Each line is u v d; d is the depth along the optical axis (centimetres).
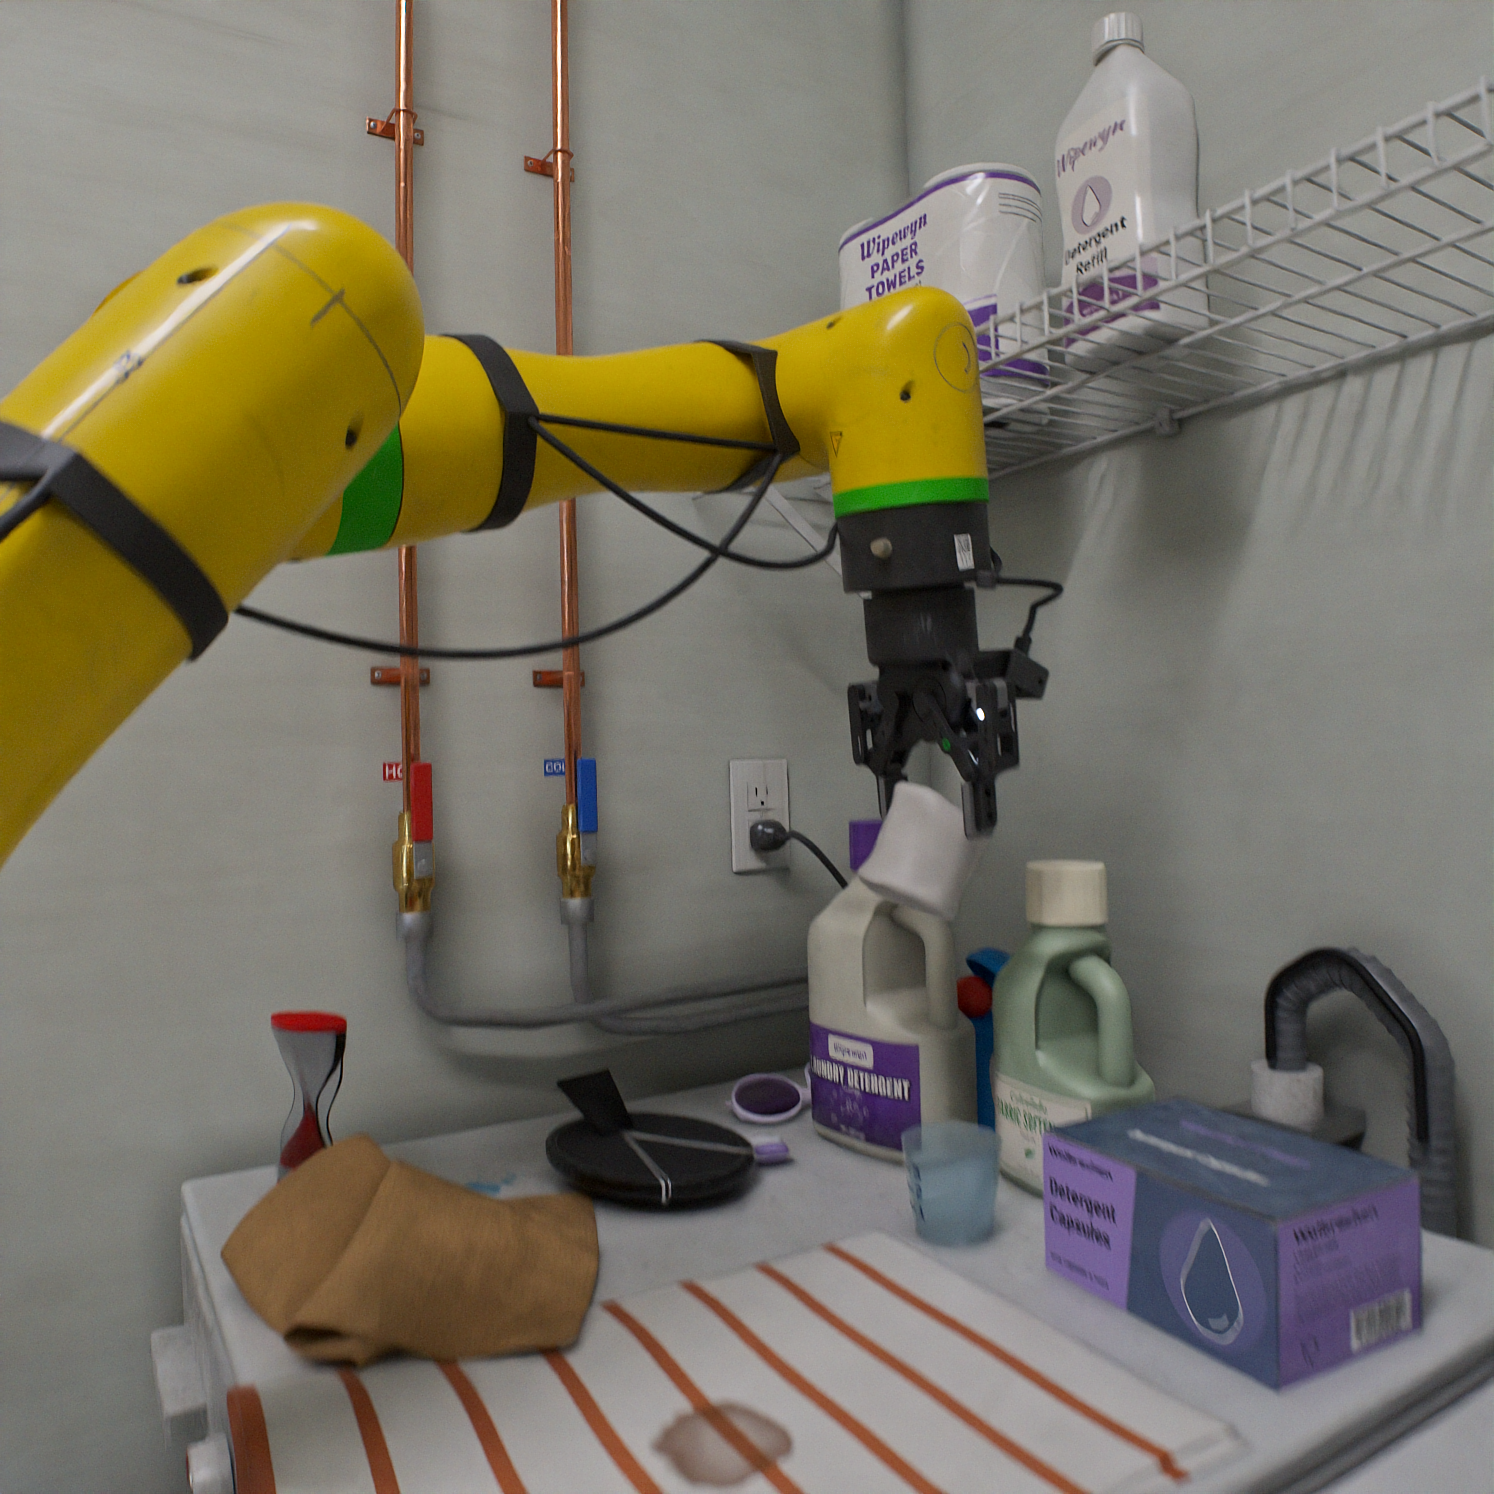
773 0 124.7
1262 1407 52.1
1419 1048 76.4
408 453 60.8
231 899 93.0
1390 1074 85.9
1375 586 86.7
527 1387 55.9
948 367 71.2
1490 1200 79.4
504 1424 52.6
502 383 64.6
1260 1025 95.6
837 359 72.9
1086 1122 69.4
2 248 85.7
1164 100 82.6
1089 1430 50.5
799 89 126.1
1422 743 83.7
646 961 112.4
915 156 132.7
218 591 39.5
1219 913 99.1
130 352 37.1
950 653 74.1
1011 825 121.0
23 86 86.6
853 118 129.9
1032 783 118.3
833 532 77.3
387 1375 56.8
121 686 37.4
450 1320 61.3
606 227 113.0
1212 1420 50.8
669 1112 102.7
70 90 88.4
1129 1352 57.9
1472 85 79.1
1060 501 114.5
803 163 126.0
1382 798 86.4
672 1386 55.8
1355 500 87.9
